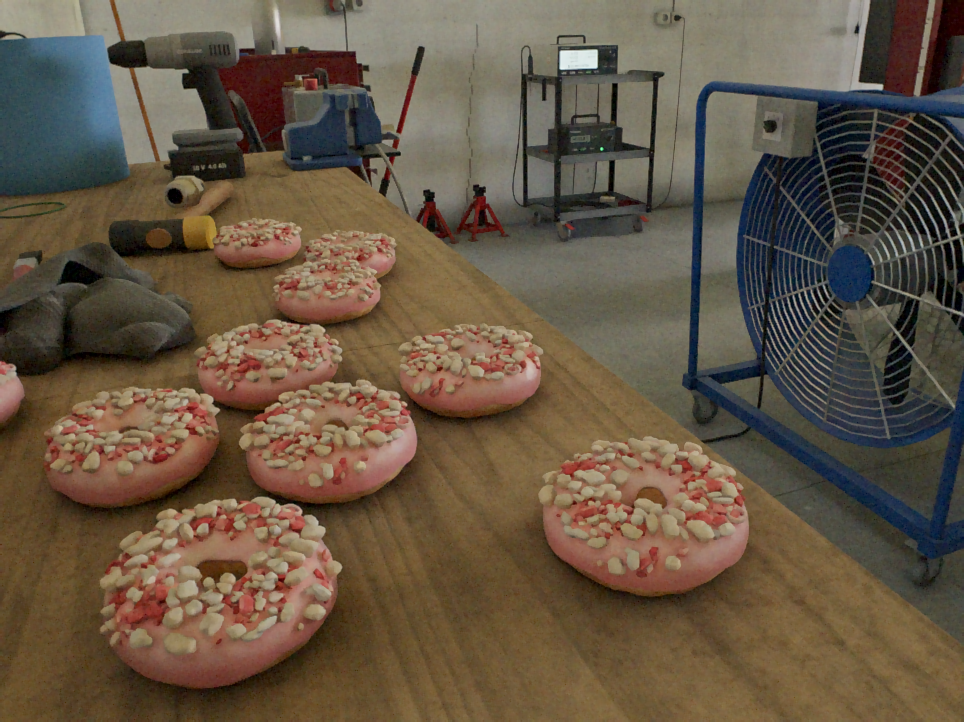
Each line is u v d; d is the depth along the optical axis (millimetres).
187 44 1192
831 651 279
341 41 3895
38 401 496
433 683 272
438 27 4035
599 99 4507
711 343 2792
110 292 567
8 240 926
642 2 4372
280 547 294
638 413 460
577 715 257
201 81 1230
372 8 3886
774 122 1731
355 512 372
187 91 3733
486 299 663
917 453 2036
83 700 266
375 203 1056
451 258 786
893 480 1919
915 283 1660
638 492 345
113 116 1291
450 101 4207
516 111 4359
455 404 444
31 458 427
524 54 4251
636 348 2767
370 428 379
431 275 733
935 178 1674
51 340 541
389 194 4285
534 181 4561
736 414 2021
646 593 301
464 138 4314
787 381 1970
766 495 375
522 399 462
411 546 346
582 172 4648
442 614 304
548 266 3756
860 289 1664
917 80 3253
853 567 323
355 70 2197
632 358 2684
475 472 403
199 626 254
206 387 472
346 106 1337
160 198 1144
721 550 302
